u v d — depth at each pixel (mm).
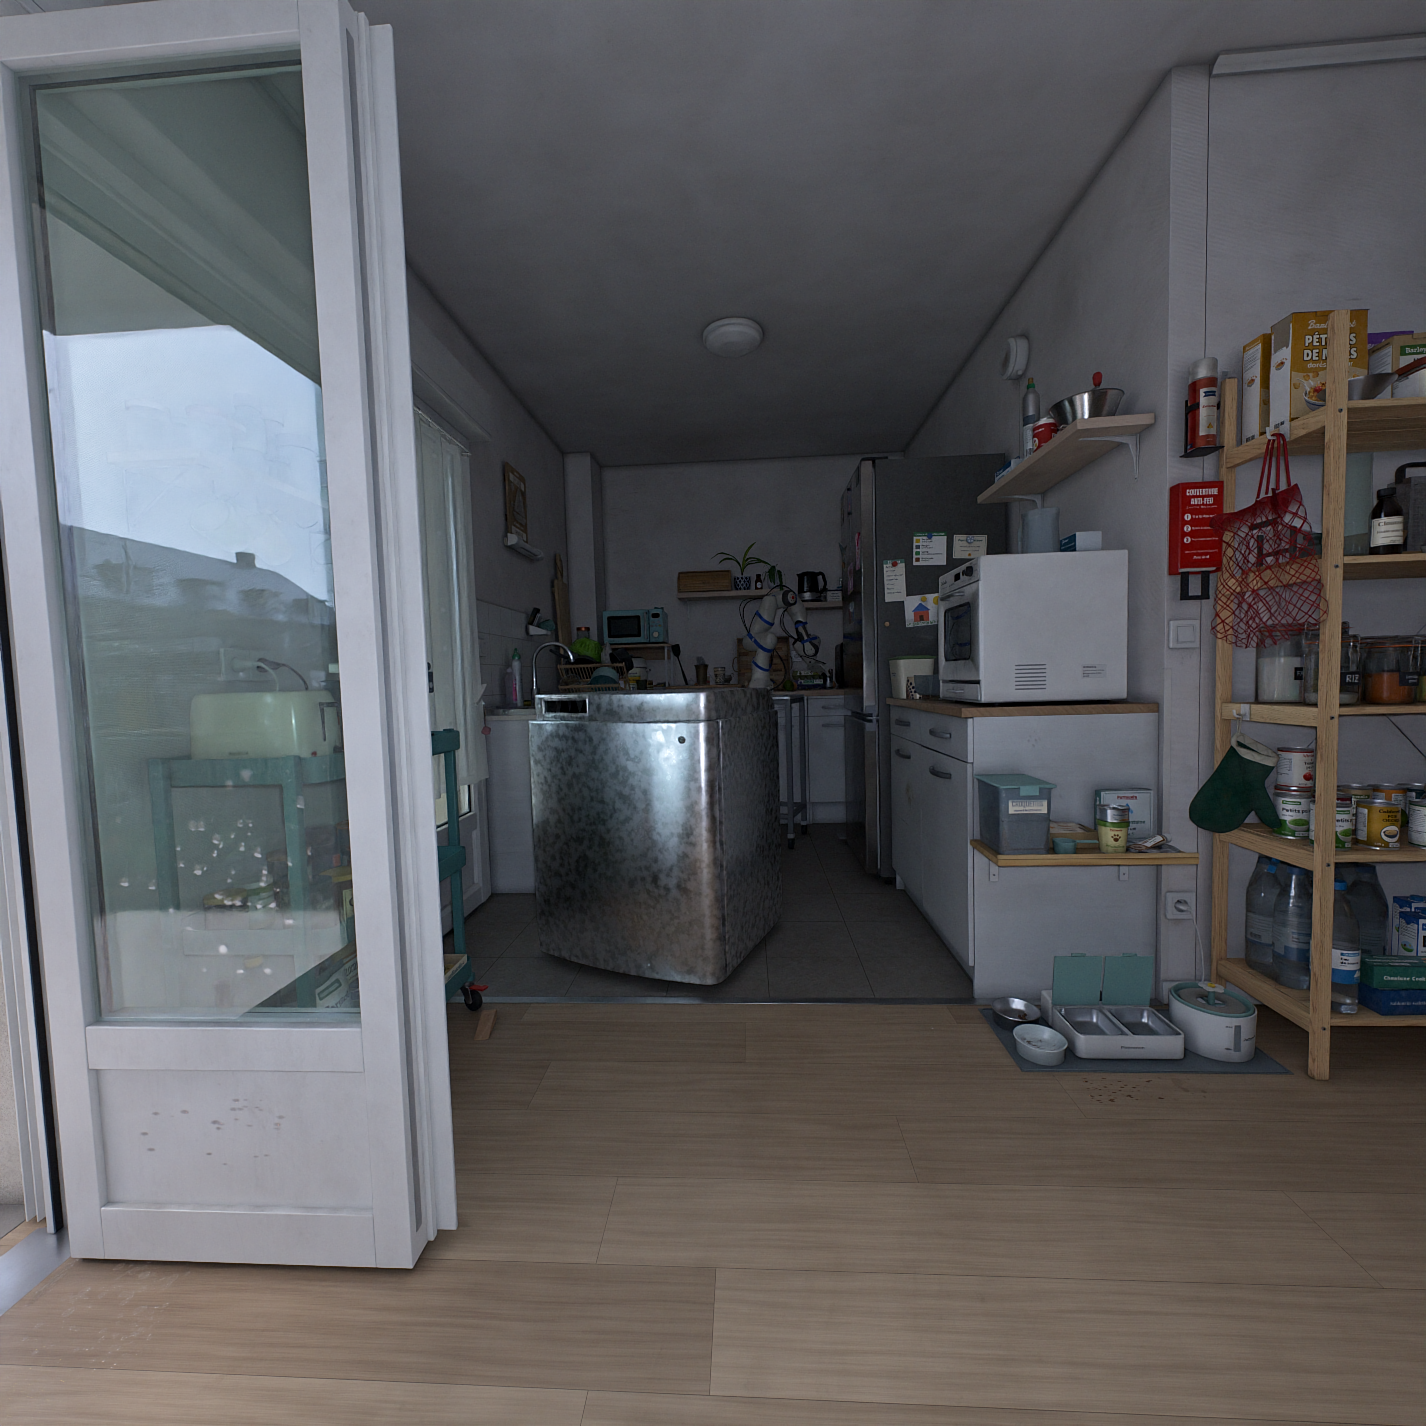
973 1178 1248
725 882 2029
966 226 2322
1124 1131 1362
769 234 2334
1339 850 1517
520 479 3542
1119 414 2007
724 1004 1942
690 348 3122
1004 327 2854
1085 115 1871
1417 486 1529
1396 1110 1402
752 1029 1800
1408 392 1478
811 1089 1531
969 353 3251
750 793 2227
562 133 1880
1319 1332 943
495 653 3171
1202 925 1858
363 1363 939
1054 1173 1255
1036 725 1874
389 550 1060
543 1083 1584
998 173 2079
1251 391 1701
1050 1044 1664
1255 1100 1447
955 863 2032
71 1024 1089
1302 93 1712
